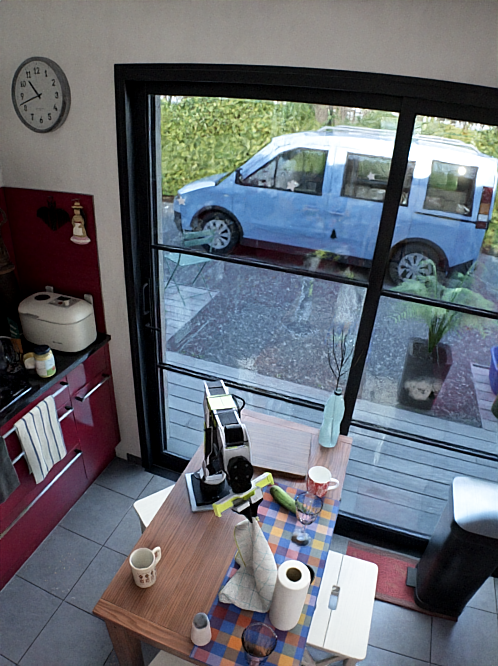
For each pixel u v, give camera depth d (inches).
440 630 70.67
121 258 77.18
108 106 64.71
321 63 52.37
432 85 48.85
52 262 83.11
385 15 47.32
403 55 48.77
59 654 63.58
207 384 52.24
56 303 78.09
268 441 69.39
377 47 49.33
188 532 54.58
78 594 73.34
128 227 73.13
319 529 56.12
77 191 73.89
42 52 63.92
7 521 67.95
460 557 64.68
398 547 86.31
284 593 40.27
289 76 53.99
